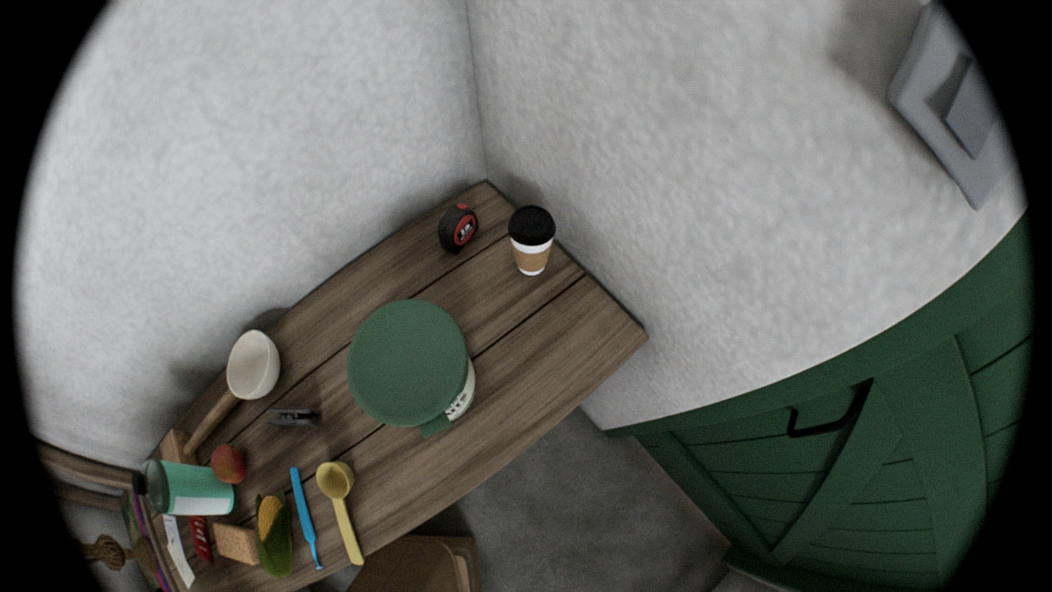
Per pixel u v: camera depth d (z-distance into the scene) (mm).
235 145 226
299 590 664
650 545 885
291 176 318
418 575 565
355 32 234
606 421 963
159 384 275
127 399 204
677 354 413
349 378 277
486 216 538
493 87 378
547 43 252
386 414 262
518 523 958
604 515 961
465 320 446
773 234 193
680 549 860
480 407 388
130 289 174
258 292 391
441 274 483
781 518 455
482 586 827
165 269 222
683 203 260
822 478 304
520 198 537
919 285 83
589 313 448
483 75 375
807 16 67
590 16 192
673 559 842
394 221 519
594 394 890
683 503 955
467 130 475
